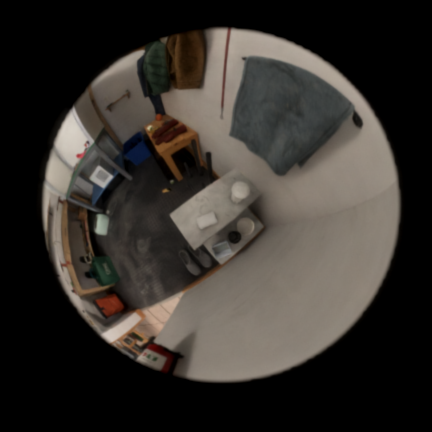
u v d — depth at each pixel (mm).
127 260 695
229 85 195
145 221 849
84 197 628
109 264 570
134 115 670
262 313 138
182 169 1030
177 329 159
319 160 186
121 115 493
